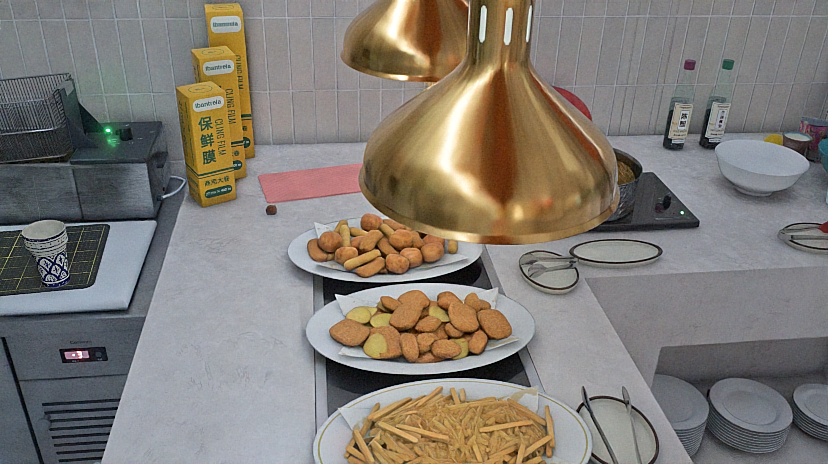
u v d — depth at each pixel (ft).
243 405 4.126
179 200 6.889
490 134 2.480
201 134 5.864
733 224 6.121
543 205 2.430
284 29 6.813
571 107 2.703
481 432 3.726
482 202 2.413
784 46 7.515
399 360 4.456
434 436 3.653
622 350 4.635
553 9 7.034
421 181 2.482
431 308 4.733
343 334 4.493
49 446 5.852
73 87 6.413
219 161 6.055
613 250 5.659
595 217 2.579
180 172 7.370
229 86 6.227
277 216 6.048
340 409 3.930
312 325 4.625
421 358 4.390
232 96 6.278
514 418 3.852
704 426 6.621
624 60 7.374
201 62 6.029
